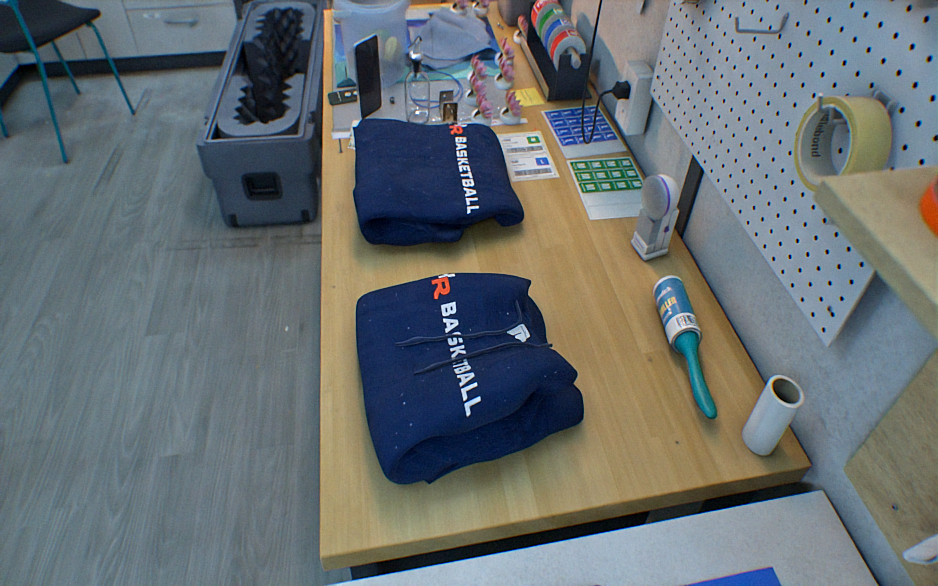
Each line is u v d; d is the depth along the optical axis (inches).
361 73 53.65
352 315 40.22
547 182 50.65
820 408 33.37
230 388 80.15
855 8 27.45
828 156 29.00
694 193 44.32
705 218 43.52
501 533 31.66
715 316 41.11
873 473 28.97
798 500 32.36
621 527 41.23
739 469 33.49
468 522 31.07
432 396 31.09
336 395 35.98
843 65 28.39
